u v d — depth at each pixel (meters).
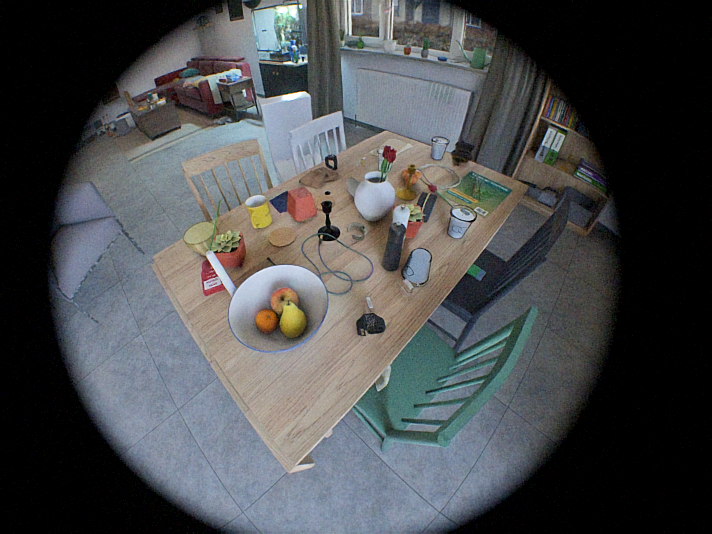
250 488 0.987
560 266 1.689
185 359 1.383
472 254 0.817
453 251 0.829
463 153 1.115
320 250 0.857
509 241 1.868
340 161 1.241
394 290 0.741
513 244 1.846
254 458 1.069
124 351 1.414
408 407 0.795
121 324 1.537
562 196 1.919
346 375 0.593
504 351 0.533
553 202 1.951
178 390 1.270
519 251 1.062
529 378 1.224
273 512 0.925
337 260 0.825
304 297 0.709
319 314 0.656
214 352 0.640
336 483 0.999
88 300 1.670
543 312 1.466
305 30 2.945
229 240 0.771
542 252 0.659
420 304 0.707
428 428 1.122
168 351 1.415
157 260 0.863
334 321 0.685
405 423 0.765
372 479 1.002
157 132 3.507
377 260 0.818
